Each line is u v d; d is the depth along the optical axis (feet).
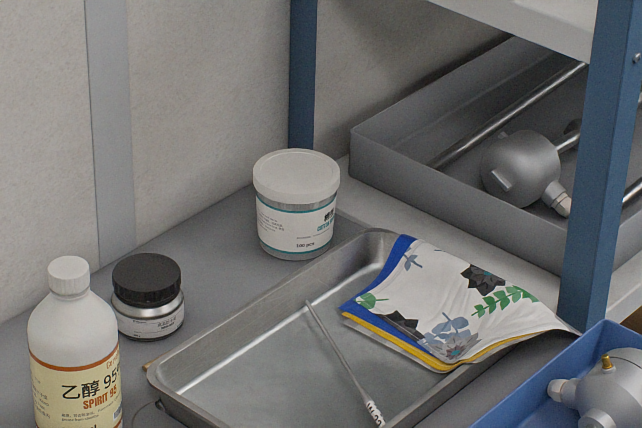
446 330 5.046
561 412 4.776
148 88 5.190
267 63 5.620
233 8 5.362
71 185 5.087
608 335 4.928
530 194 5.745
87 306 4.376
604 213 5.028
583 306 5.235
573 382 4.694
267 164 5.383
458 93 6.432
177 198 5.525
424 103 6.264
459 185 5.669
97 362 4.405
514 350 5.033
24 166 4.892
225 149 5.625
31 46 4.721
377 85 6.204
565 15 4.859
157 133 5.311
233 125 5.608
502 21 4.994
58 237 5.134
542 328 4.885
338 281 5.275
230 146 5.641
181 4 5.155
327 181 5.299
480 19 5.050
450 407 4.796
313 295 5.193
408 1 6.145
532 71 6.752
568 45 4.860
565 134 6.125
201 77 5.373
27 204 4.966
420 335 5.030
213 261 5.389
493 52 6.519
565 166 6.125
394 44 6.185
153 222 5.475
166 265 5.027
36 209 5.006
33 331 4.389
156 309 4.964
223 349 4.923
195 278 5.306
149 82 5.182
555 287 5.486
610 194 5.008
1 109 4.726
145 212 5.421
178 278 4.977
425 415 4.730
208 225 5.568
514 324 4.898
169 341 5.024
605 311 5.336
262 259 5.407
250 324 4.990
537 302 5.007
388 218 5.813
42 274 5.144
